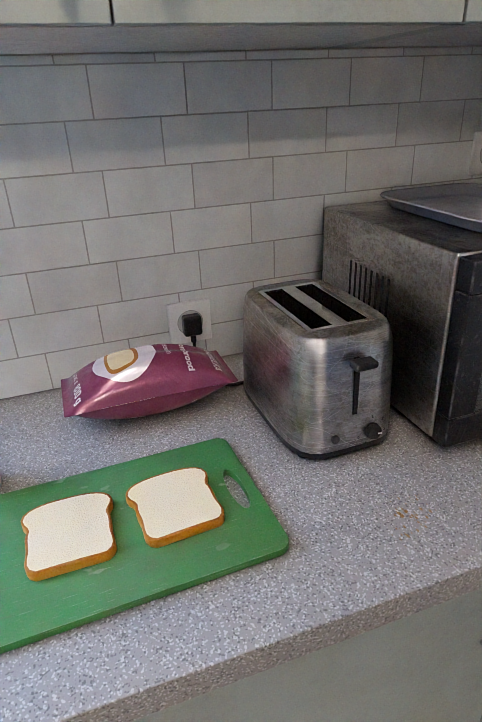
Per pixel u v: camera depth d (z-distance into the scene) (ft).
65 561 1.896
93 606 1.772
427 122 3.288
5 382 3.078
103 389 2.642
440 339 2.319
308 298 2.653
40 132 2.601
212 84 2.775
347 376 2.298
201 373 2.778
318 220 3.320
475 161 3.506
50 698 1.539
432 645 2.291
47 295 2.948
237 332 3.466
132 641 1.690
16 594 1.828
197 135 2.858
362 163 3.257
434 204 2.963
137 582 1.852
